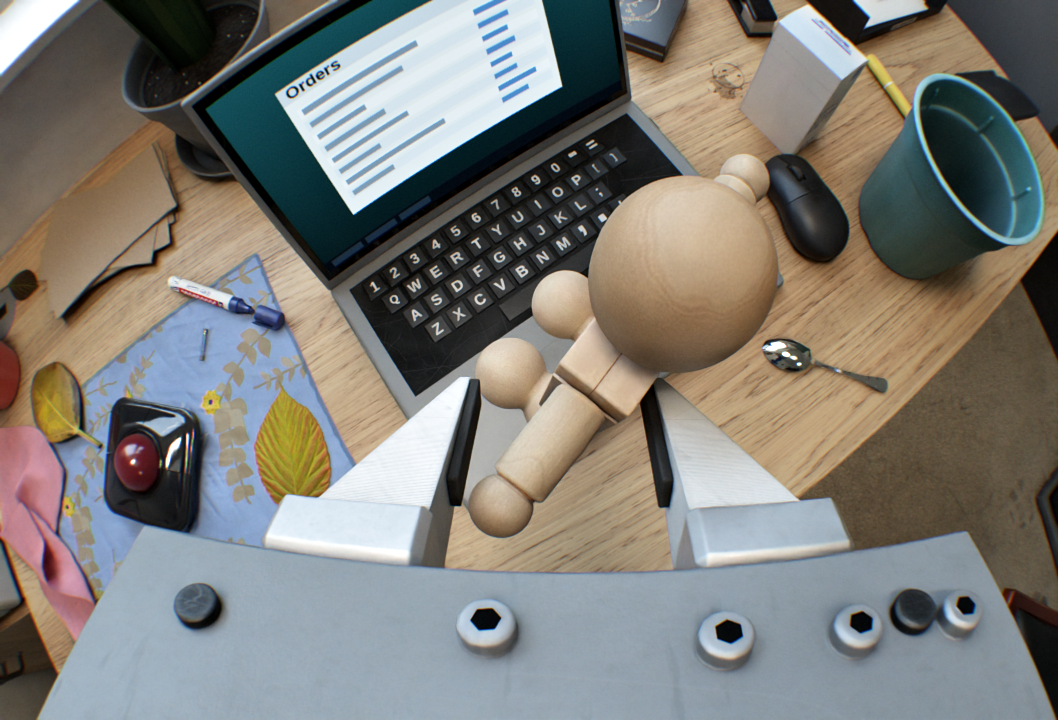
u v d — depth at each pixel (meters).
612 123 0.516
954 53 0.562
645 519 0.453
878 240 0.478
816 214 0.468
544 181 0.502
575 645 0.053
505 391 0.174
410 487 0.089
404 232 0.490
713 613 0.055
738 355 0.480
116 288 0.517
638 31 0.528
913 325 0.480
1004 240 0.332
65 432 0.468
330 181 0.409
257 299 0.505
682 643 0.052
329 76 0.346
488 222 0.497
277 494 0.462
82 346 0.504
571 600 0.058
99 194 0.525
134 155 0.556
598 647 0.053
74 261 0.505
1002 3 0.525
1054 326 1.199
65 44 0.392
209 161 0.540
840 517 0.074
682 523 0.086
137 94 0.430
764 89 0.481
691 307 0.077
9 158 0.443
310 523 0.077
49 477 0.469
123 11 0.333
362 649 0.052
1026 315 1.217
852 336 0.480
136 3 0.325
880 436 1.171
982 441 1.149
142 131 0.564
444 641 0.054
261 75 0.316
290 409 0.478
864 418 0.463
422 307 0.480
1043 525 1.077
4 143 0.421
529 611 0.057
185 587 0.055
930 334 0.477
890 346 0.476
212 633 0.052
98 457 0.475
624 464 0.464
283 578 0.060
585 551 0.449
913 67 0.553
